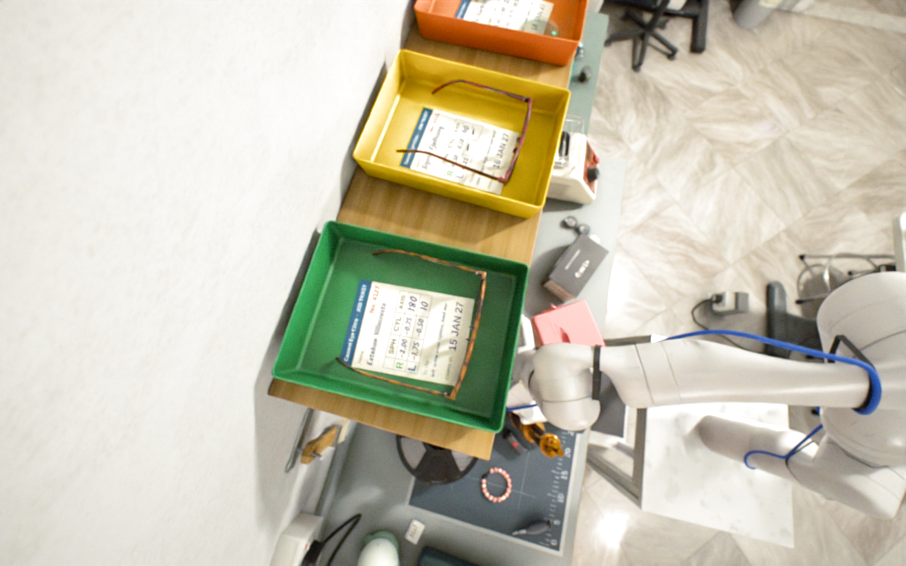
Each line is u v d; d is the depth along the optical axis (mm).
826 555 1485
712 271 1838
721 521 755
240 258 287
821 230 1909
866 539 1503
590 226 962
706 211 1937
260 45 250
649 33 2161
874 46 2281
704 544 1494
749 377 320
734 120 2110
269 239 320
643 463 788
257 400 372
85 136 160
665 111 2124
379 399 351
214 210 247
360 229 397
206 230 244
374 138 460
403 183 451
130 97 175
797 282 1825
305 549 546
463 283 420
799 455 597
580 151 812
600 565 1469
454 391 348
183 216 223
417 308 410
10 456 163
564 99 460
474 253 386
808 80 2200
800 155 2043
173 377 249
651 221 1917
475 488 780
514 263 386
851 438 408
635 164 2018
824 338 366
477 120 486
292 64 289
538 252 939
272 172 299
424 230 443
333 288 417
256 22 241
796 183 1990
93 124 162
